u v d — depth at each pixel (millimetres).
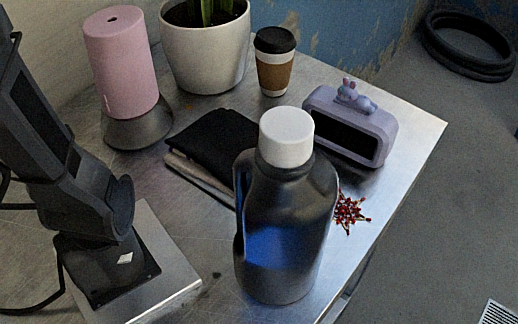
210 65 626
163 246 479
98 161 322
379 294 1337
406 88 2092
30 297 433
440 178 1683
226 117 628
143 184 559
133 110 564
